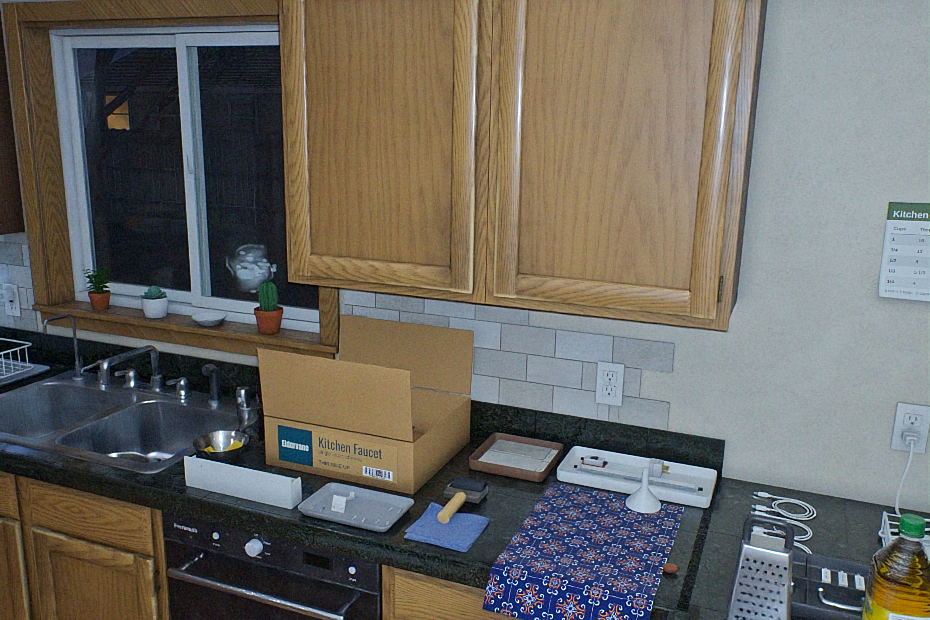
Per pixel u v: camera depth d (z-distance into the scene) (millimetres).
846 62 1785
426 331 2267
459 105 1797
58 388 2681
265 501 1892
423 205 1890
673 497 1932
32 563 2243
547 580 1601
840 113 1810
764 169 1893
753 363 1997
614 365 2122
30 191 2760
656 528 1808
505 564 1647
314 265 2029
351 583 1826
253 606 1960
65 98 2789
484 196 1843
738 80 1581
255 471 1885
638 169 1688
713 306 1683
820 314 1915
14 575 2250
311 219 2012
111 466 2072
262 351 2007
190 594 2032
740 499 1962
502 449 2179
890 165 1795
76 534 2132
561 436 2220
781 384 1982
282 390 2020
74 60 2760
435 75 1811
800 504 1937
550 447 2210
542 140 1751
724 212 1636
